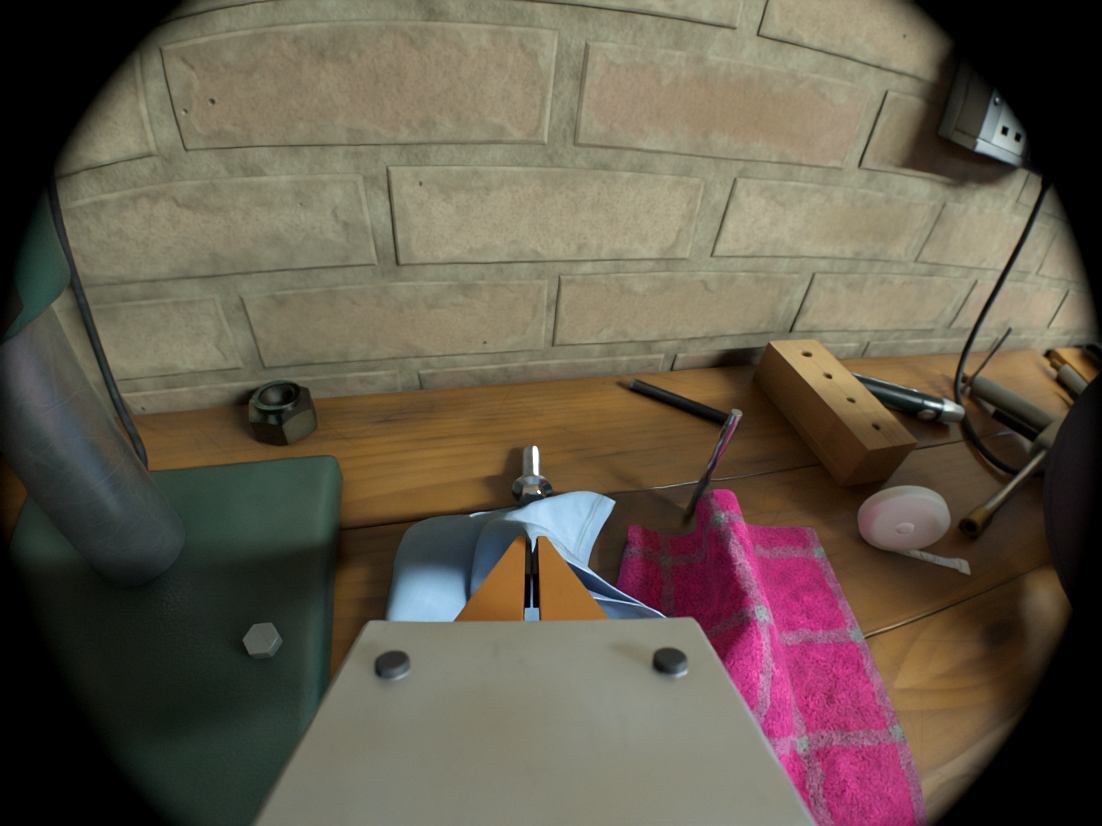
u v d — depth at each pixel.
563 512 0.285
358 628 0.240
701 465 0.346
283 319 0.323
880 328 0.462
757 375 0.423
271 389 0.327
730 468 0.346
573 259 0.341
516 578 0.157
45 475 0.158
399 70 0.240
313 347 0.343
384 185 0.281
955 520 0.325
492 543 0.225
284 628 0.209
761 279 0.390
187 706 0.178
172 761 0.161
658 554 0.274
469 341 0.370
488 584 0.152
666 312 0.392
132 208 0.249
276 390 0.331
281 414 0.313
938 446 0.384
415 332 0.354
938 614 0.268
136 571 0.208
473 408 0.370
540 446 0.346
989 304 0.397
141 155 0.232
